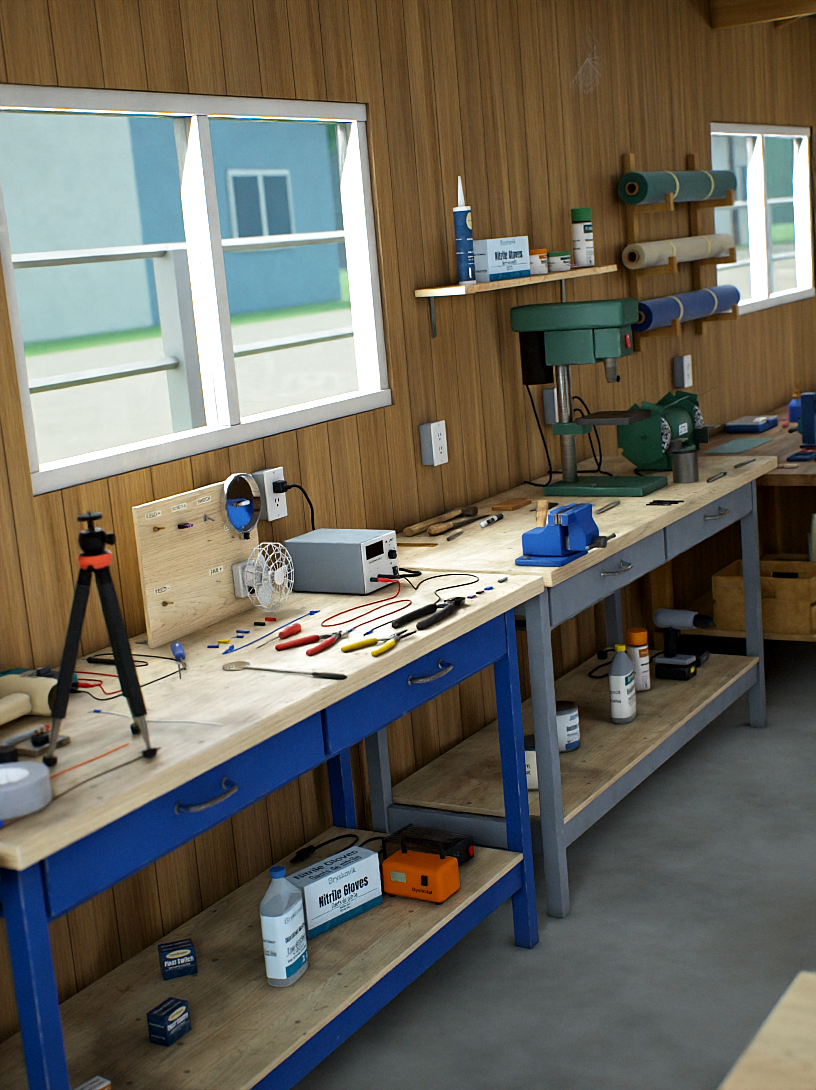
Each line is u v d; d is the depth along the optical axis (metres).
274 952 3.113
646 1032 3.318
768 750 4.977
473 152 4.627
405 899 3.494
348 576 3.580
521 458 4.945
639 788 4.742
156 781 2.455
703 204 6.106
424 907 3.443
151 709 2.814
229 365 3.671
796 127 7.297
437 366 4.476
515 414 4.902
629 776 4.262
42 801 2.340
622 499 4.524
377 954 3.236
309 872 3.385
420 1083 3.195
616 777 4.165
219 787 2.684
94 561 2.499
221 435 3.644
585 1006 3.450
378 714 3.121
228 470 3.654
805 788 4.625
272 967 3.122
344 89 4.031
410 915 3.409
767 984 3.478
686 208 6.105
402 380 4.313
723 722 5.288
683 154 6.063
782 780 4.706
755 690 5.184
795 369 7.350
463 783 4.200
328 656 3.071
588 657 5.422
